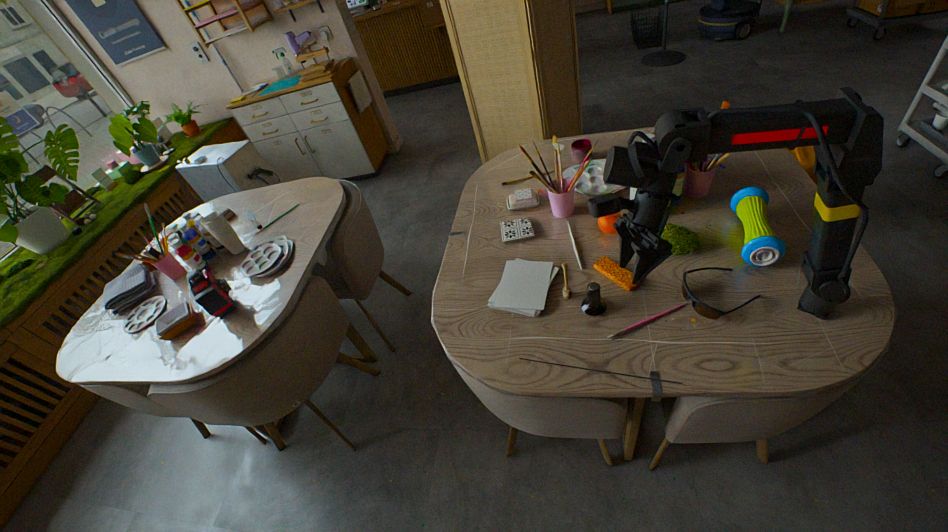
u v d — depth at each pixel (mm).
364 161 3040
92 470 1817
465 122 3536
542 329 889
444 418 1603
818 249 634
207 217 1369
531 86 2006
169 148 3092
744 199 918
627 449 1242
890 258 1589
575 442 1413
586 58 4000
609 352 808
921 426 1149
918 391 1219
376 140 3170
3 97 2411
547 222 1140
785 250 804
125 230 2398
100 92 3226
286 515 1460
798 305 759
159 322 1196
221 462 1689
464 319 963
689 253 936
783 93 2700
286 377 1207
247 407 1183
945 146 1795
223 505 1543
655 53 3650
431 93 4301
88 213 2535
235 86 3094
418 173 3073
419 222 2605
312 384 1315
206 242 1449
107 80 3083
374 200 2948
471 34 1923
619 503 1239
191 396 1083
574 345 840
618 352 803
